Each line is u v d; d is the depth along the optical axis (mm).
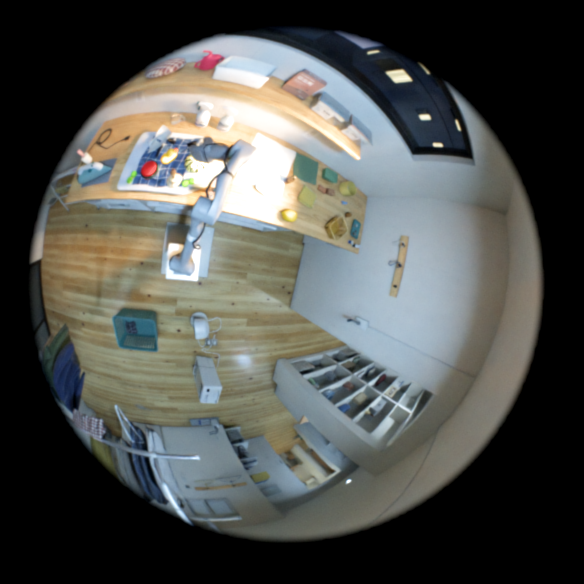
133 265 1151
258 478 1223
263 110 528
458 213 653
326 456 2423
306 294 2057
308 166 965
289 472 1884
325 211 1142
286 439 3696
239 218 1307
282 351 2447
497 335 314
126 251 1072
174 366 1592
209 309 1716
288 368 2250
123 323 1143
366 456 899
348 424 1279
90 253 775
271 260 1973
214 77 165
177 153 526
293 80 251
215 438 1831
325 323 1758
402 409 1457
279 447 3736
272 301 2125
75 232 543
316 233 1148
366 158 791
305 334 2610
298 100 361
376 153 694
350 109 410
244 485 979
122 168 382
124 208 903
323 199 1106
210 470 1098
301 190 991
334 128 481
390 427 1359
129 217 1001
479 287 539
